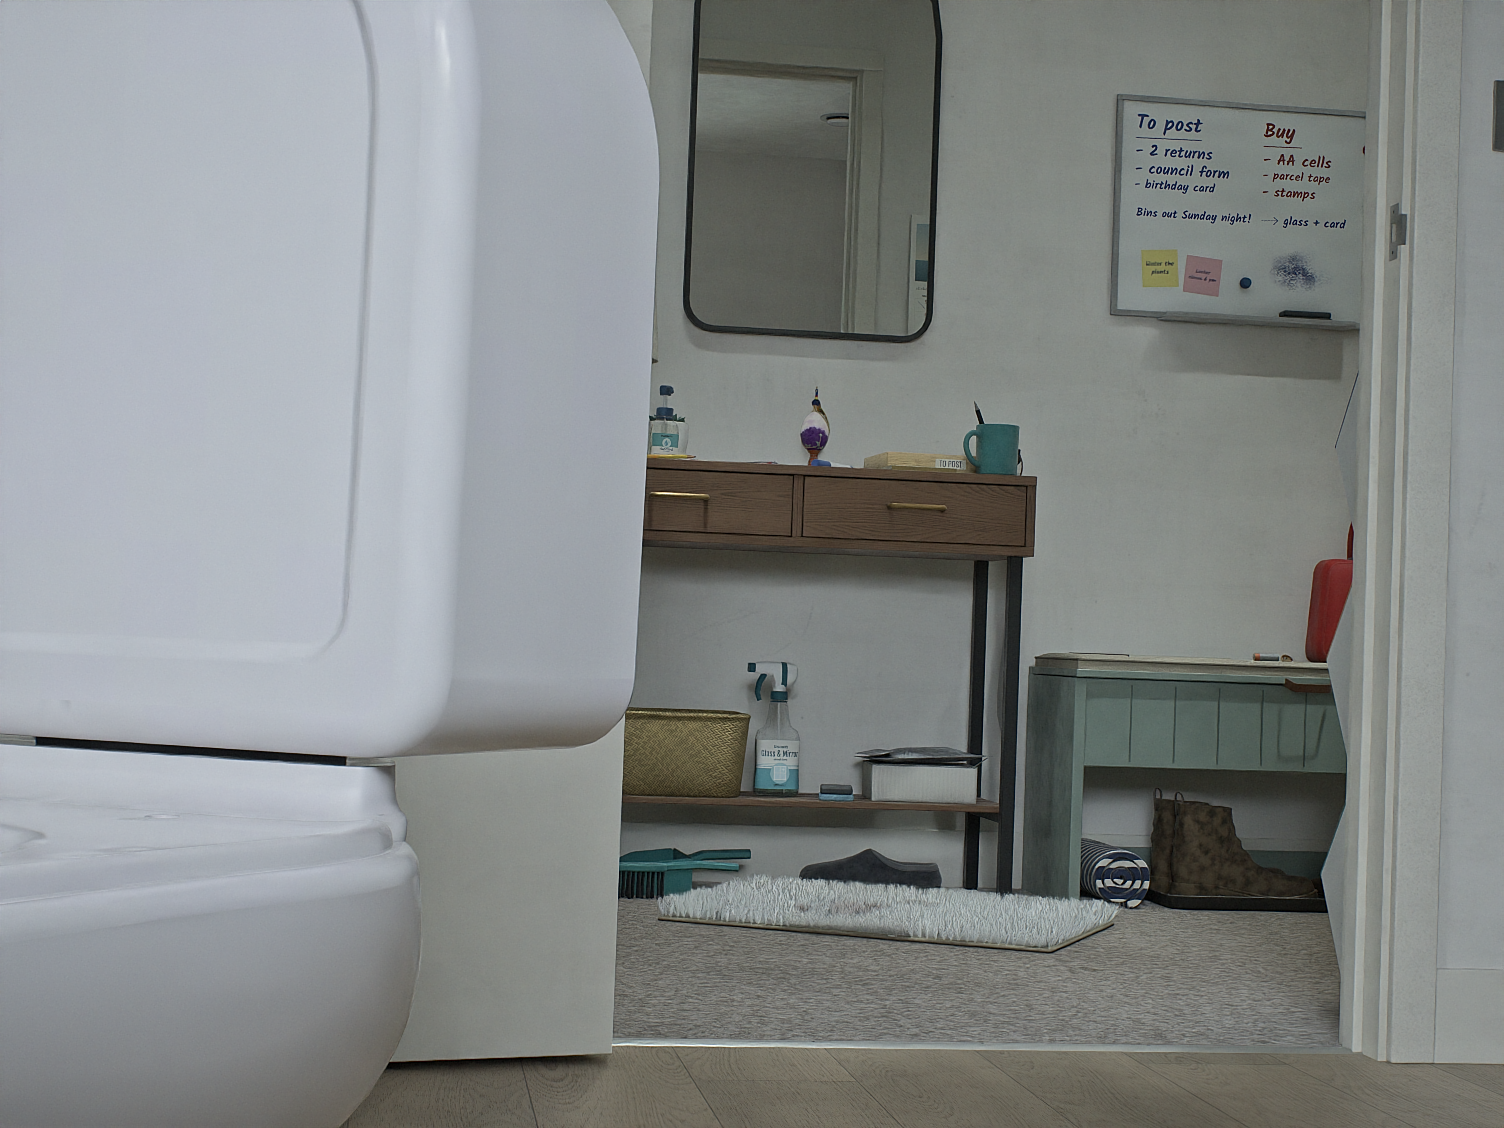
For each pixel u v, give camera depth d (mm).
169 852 822
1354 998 2878
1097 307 4794
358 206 994
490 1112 2332
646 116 1131
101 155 1052
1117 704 4409
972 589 4741
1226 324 4832
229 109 1024
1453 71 2858
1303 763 4457
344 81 1000
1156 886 4615
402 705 971
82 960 756
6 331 1070
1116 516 4788
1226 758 4437
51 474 1056
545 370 1041
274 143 1013
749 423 4685
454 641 981
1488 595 2866
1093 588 4777
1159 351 4810
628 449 1115
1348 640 3262
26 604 1058
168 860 816
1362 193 4872
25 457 1062
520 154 1016
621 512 1111
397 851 958
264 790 1003
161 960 793
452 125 976
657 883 4286
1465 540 2864
